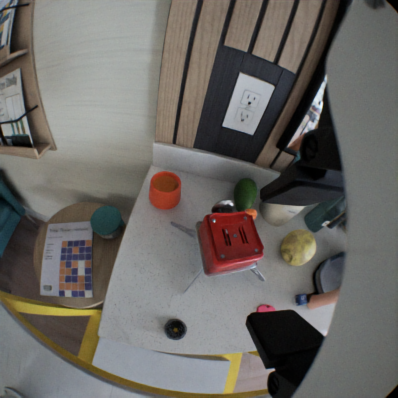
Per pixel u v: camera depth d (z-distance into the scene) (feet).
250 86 0.773
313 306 0.728
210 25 0.514
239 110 0.905
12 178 1.879
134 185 1.707
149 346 0.553
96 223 1.515
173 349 0.564
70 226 1.587
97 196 1.960
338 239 1.206
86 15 0.419
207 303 0.746
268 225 1.152
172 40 0.596
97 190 1.854
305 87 0.676
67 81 0.798
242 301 0.775
